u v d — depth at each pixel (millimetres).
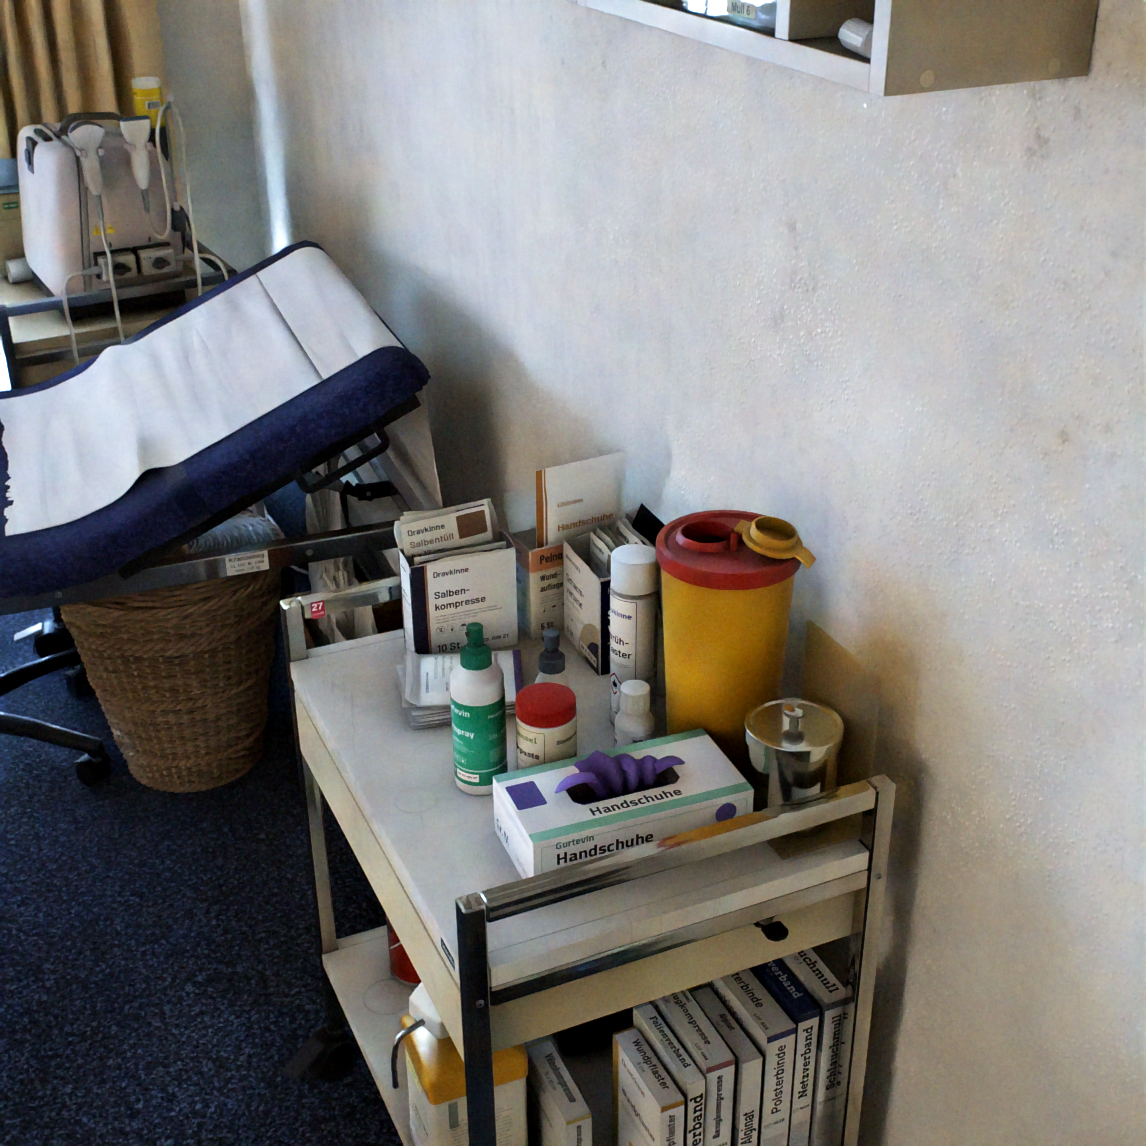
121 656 2526
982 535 1366
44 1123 2057
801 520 1652
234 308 2574
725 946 1506
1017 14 1088
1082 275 1185
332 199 3109
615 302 1972
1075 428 1227
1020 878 1417
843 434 1541
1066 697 1305
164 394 2358
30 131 2964
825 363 1546
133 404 2369
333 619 2740
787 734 1484
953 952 1547
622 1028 1888
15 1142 2030
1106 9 1108
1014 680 1366
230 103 3587
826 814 1451
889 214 1397
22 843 2590
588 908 1430
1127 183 1124
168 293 3003
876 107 1383
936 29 1066
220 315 2575
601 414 2085
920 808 1550
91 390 2546
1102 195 1149
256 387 2285
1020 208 1235
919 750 1530
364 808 1600
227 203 3682
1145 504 1173
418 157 2568
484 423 2532
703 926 1447
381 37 2620
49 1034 2201
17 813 2664
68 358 2881
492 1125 1444
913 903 1599
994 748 1414
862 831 1508
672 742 1552
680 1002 1671
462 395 2607
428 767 1632
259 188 3685
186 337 2561
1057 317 1221
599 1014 1473
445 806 1571
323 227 3217
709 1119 1625
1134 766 1244
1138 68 1092
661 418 1917
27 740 2863
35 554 2108
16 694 3004
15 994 2273
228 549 2216
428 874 1476
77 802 2691
